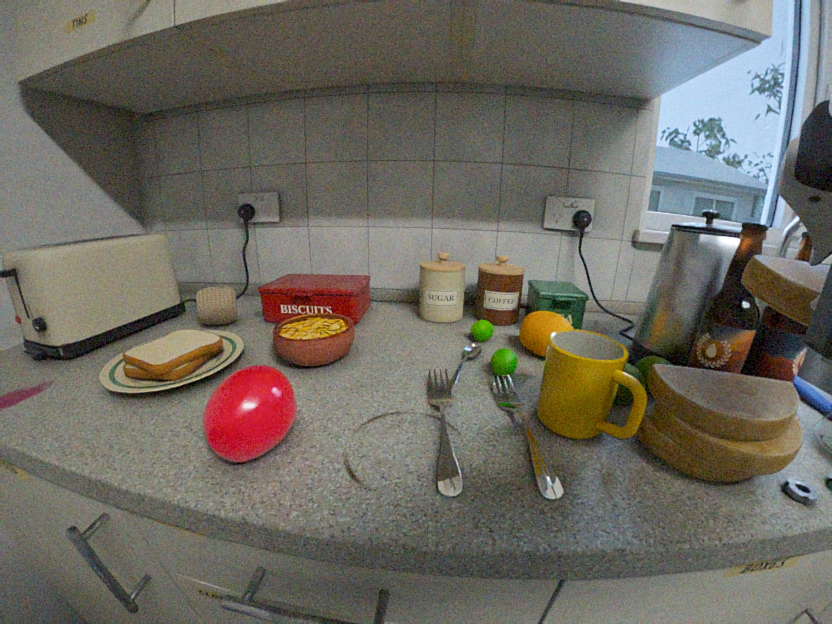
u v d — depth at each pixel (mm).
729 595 234
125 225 694
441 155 644
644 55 397
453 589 242
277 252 743
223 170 685
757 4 265
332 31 396
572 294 541
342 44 436
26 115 418
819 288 151
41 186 476
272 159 670
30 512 313
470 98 600
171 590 316
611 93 562
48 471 222
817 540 174
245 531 205
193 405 326
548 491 234
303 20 362
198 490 219
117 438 259
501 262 611
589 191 640
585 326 623
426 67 525
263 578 267
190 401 332
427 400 366
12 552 398
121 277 466
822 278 159
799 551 178
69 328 387
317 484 240
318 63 499
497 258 609
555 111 593
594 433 293
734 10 273
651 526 198
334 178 676
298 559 246
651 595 234
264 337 524
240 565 264
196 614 335
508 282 583
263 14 341
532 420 330
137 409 306
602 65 453
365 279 648
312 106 627
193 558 273
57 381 337
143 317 521
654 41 355
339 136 645
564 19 343
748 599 238
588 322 647
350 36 413
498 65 501
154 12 325
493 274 585
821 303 72
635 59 414
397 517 215
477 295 632
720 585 228
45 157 473
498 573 196
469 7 339
